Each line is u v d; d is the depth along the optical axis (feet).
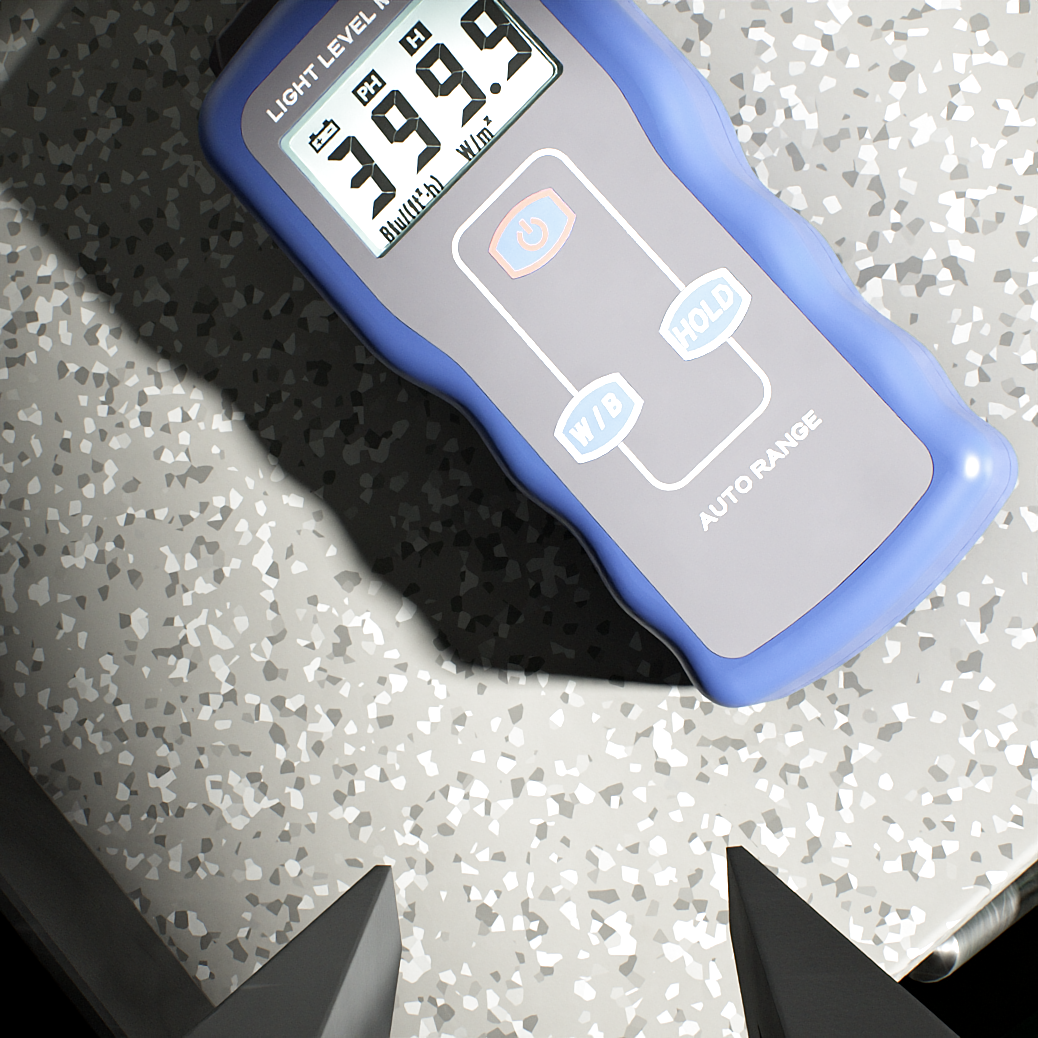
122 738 1.388
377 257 1.220
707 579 1.160
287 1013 0.728
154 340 1.384
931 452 1.125
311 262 1.230
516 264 1.193
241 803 1.363
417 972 1.328
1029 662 1.221
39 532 1.407
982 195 1.231
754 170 1.270
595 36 1.181
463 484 1.322
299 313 1.355
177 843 1.376
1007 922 1.650
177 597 1.378
